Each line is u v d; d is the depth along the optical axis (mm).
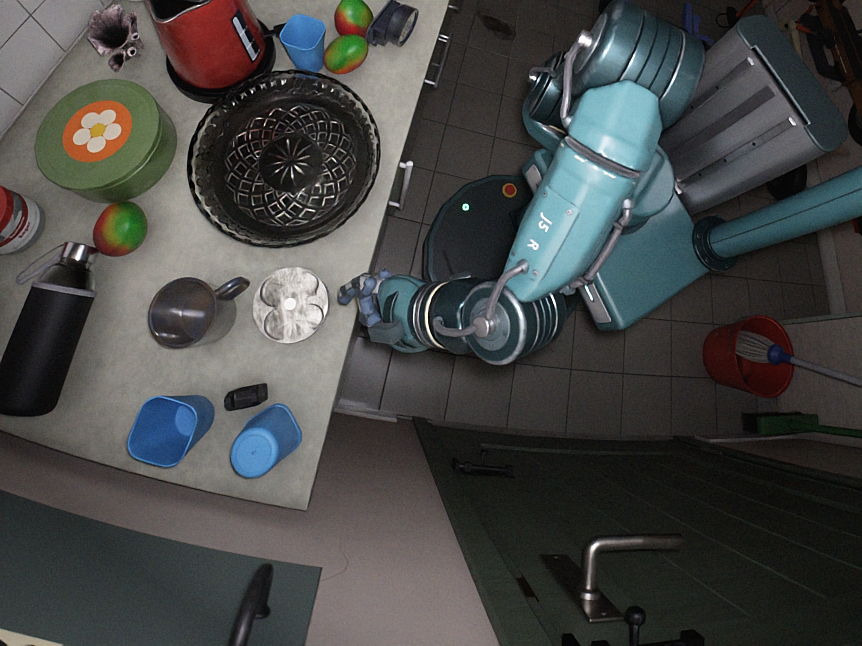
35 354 358
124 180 495
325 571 325
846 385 1229
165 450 362
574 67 383
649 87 318
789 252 1868
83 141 489
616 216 313
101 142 497
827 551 469
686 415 1354
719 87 572
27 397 337
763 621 309
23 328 364
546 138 593
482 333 295
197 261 523
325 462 634
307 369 498
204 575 184
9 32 488
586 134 303
